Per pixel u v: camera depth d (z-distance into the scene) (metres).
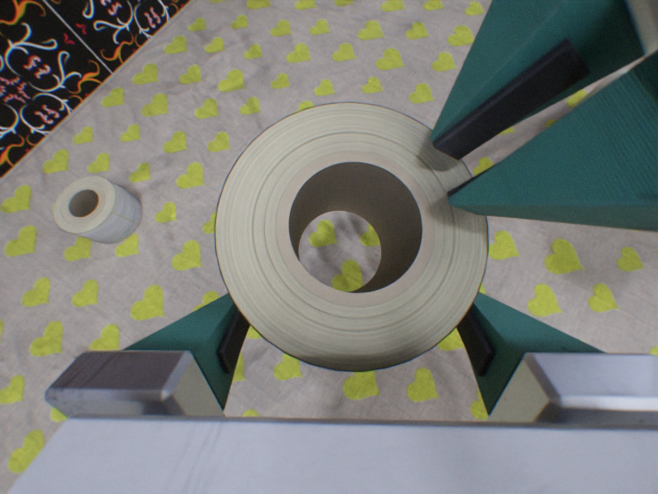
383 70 0.444
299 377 0.323
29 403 0.327
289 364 0.327
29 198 0.406
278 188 0.078
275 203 0.078
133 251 0.375
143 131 0.431
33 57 0.379
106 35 0.433
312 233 0.372
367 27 0.472
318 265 0.359
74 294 0.362
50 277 0.370
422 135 0.085
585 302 0.332
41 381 0.333
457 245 0.080
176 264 0.368
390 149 0.084
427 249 0.078
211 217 0.385
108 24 0.428
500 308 0.080
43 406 0.326
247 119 0.429
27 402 0.327
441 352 0.324
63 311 0.356
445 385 0.314
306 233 0.372
